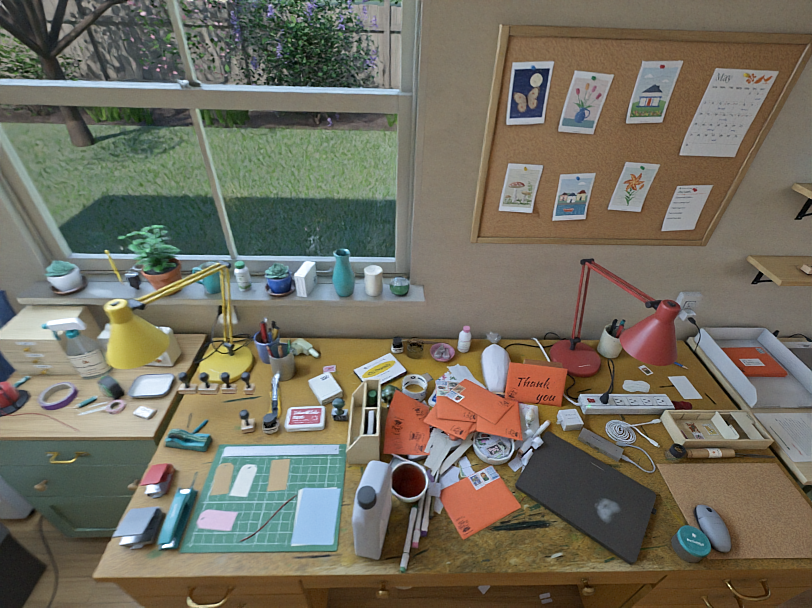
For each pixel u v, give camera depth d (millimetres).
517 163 1197
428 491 1096
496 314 1569
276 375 1386
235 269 1370
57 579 1564
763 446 1231
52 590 1539
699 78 1068
